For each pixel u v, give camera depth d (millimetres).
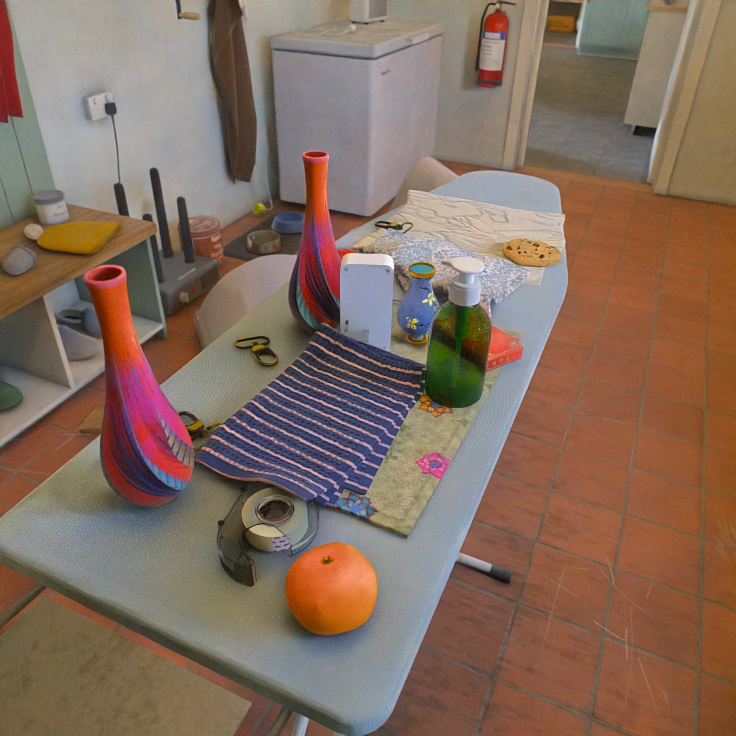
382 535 550
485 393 711
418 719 1269
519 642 1411
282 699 442
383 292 725
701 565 1589
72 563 519
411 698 1304
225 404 693
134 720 429
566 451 1928
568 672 1355
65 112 2229
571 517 1713
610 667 1365
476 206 1190
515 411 704
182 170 2873
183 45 2674
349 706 428
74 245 1926
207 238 2765
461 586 1529
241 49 2829
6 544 533
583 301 2701
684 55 3530
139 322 2366
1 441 1827
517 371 755
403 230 1089
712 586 1538
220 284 2327
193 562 523
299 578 462
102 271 466
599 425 2031
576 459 1900
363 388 697
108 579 507
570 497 1773
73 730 423
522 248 1009
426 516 568
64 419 2007
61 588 511
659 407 2113
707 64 3382
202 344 2244
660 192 3797
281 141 3306
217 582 507
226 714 434
